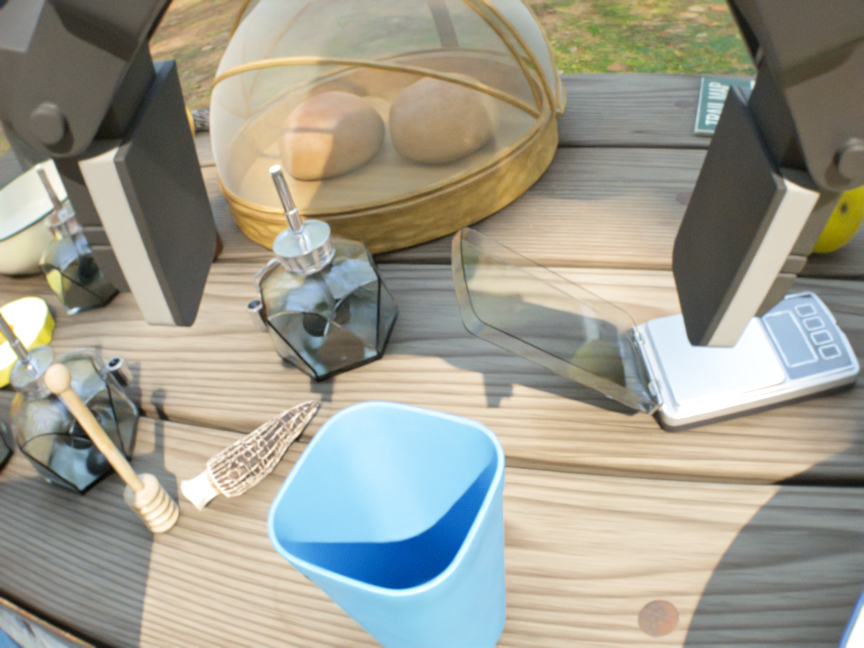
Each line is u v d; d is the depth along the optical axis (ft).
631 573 0.880
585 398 1.125
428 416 0.738
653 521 0.930
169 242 0.317
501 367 1.218
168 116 0.300
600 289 1.308
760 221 0.271
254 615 0.953
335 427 0.761
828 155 0.233
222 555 1.044
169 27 14.973
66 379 0.889
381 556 0.872
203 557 1.047
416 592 0.585
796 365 1.003
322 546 0.760
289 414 1.150
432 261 1.508
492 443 0.693
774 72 0.212
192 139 0.337
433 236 1.517
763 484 0.961
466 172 1.460
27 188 2.060
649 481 0.982
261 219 1.563
